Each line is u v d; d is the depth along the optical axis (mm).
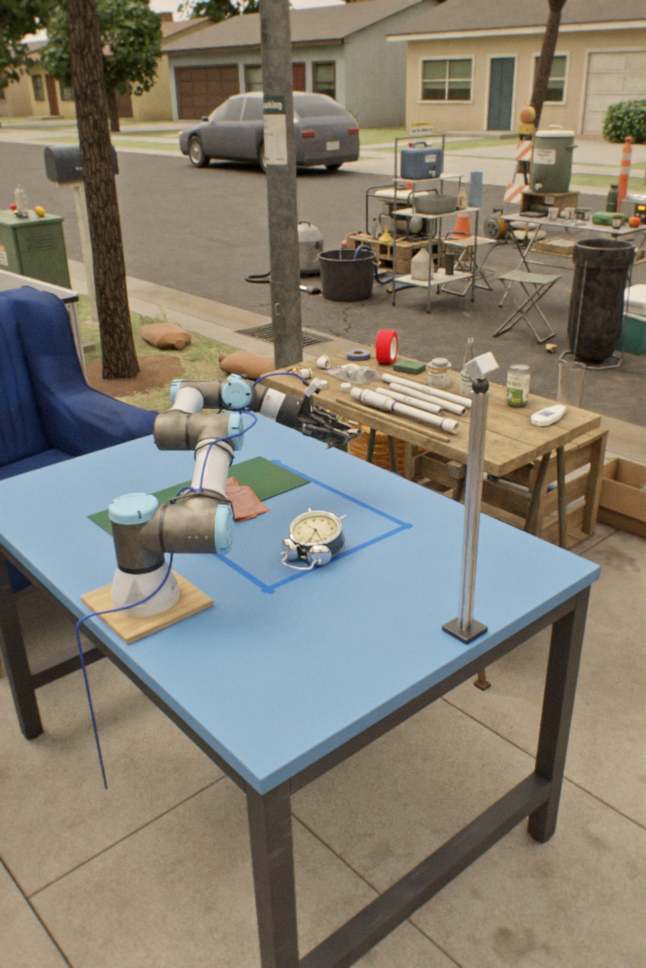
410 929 1820
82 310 6832
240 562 1741
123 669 1541
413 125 6330
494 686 2542
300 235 7659
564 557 1732
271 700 1353
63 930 1832
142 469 2166
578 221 6010
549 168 6263
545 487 2973
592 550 3251
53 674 2347
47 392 3020
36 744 2355
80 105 4578
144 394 4993
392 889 1673
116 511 1484
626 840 2019
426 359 5516
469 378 2612
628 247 4982
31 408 3049
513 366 2534
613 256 4963
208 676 1410
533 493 2718
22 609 2963
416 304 6840
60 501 2010
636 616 2852
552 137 6180
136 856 2007
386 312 6627
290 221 4401
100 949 1790
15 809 2144
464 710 2450
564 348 5679
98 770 2262
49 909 1880
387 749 2313
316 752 1267
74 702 2513
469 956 1760
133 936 1817
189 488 1535
